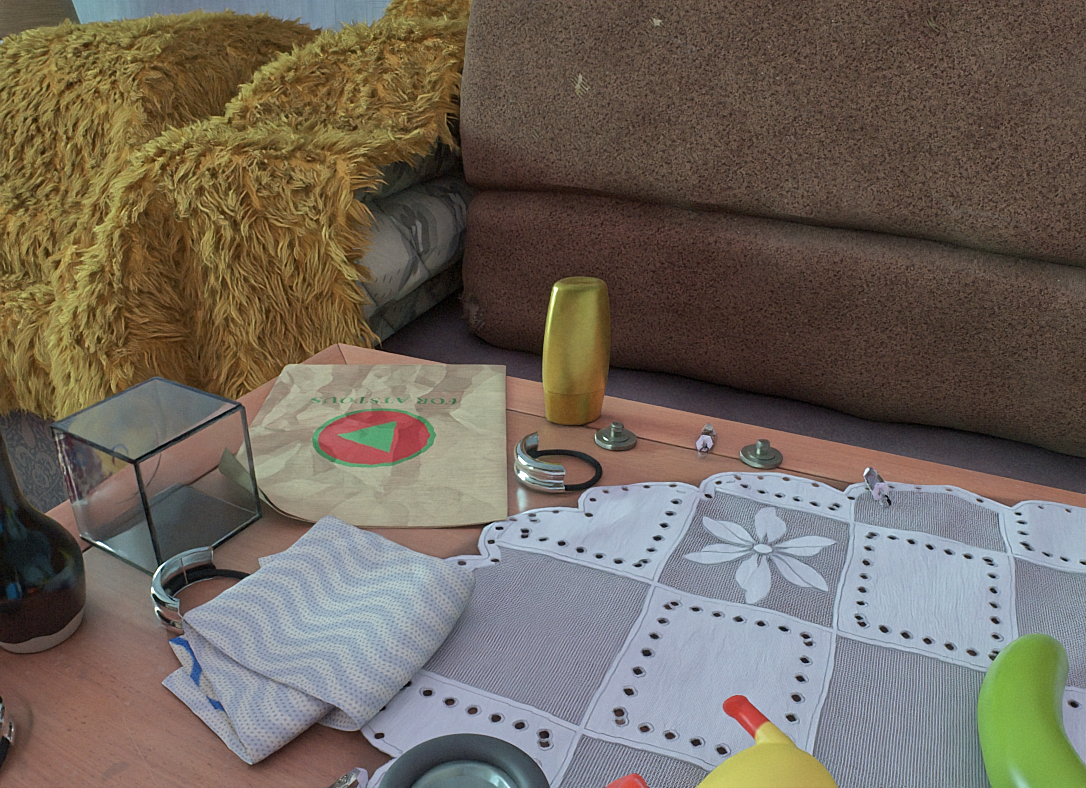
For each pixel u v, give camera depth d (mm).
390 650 351
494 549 460
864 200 764
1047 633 398
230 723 337
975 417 822
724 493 514
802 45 752
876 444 864
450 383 662
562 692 363
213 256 855
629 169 856
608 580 435
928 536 471
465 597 388
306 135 933
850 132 755
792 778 250
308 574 405
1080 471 803
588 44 841
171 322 923
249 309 866
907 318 794
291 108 1003
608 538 471
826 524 488
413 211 1011
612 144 857
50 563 362
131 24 1263
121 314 891
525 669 380
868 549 468
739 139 799
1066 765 268
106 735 332
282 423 594
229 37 1258
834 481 537
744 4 761
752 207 815
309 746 334
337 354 716
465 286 1049
